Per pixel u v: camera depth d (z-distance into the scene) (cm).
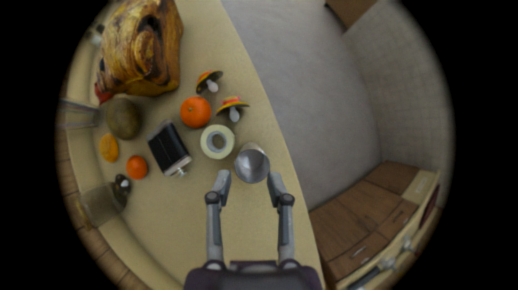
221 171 11.4
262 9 103.5
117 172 19.8
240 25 104.4
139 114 18.1
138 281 12.0
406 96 66.0
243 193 21.6
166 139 17.9
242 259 22.8
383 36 58.8
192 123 17.2
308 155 116.8
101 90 8.0
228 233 22.0
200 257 22.3
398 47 50.3
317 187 119.8
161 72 12.8
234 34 19.5
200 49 19.4
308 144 116.1
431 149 47.0
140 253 19.1
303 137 115.4
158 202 20.9
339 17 97.9
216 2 18.4
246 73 20.2
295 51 109.4
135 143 19.8
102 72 7.1
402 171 77.3
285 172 21.7
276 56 109.0
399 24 34.5
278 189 9.5
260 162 17.7
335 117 116.0
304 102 113.3
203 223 21.6
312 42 109.4
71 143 10.5
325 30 108.8
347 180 121.8
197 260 22.3
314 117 114.8
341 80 113.8
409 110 67.4
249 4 102.0
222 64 19.9
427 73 33.3
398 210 49.9
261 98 20.7
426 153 53.7
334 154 118.4
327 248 62.6
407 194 54.4
